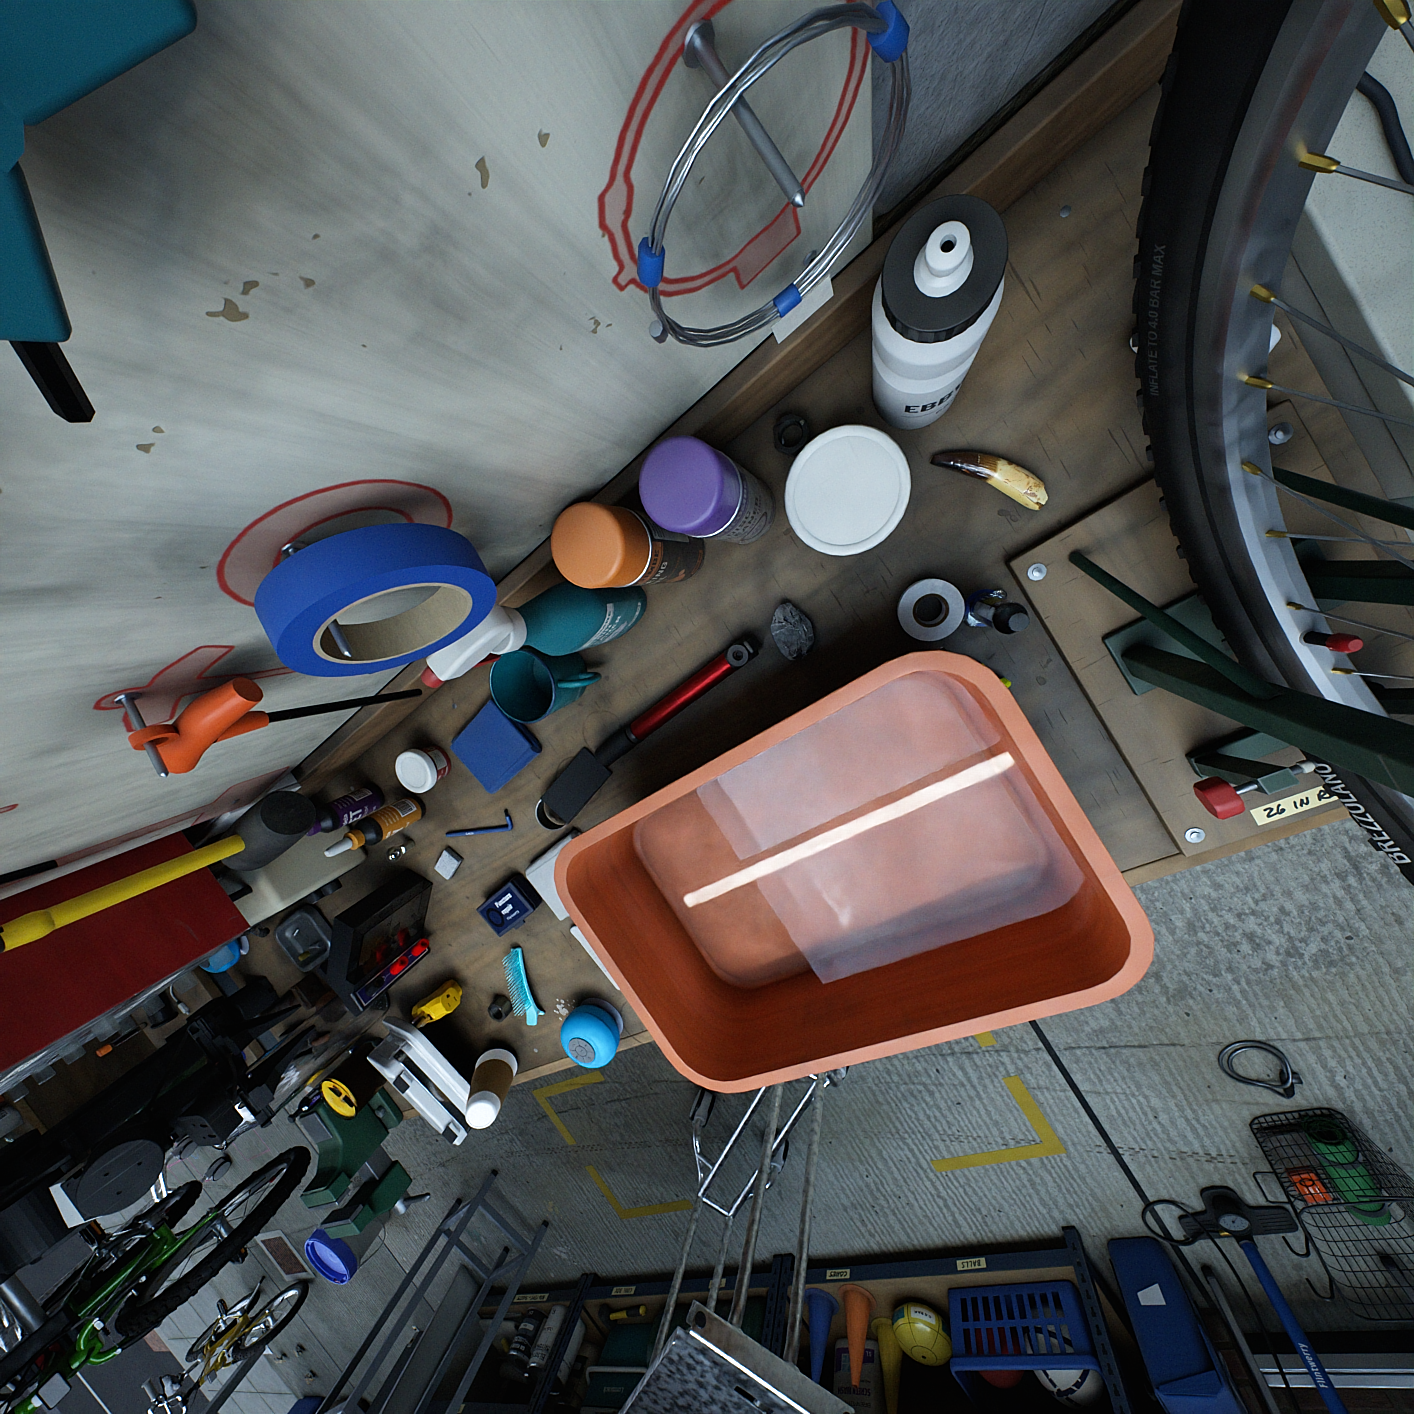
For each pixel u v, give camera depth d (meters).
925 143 0.330
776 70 0.184
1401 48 0.346
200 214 0.130
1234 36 0.173
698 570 0.571
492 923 0.773
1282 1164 1.399
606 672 0.641
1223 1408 1.266
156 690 0.302
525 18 0.133
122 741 0.331
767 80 0.186
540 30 0.137
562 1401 2.308
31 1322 1.225
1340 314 0.397
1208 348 0.267
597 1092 2.172
